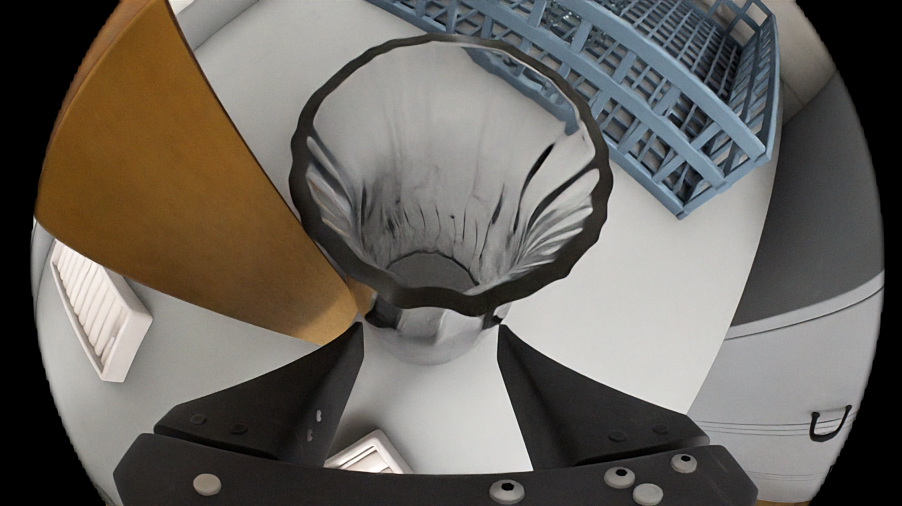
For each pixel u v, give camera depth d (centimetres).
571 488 5.9
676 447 7.6
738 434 55.4
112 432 20.8
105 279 22.3
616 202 31.0
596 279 29.0
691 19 41.0
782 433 42.4
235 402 8.8
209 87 5.3
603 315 28.4
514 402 13.6
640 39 20.6
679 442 7.6
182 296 7.5
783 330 30.4
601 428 8.5
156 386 23.1
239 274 9.7
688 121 33.9
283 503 5.1
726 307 29.8
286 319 14.7
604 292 28.8
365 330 26.3
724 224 32.0
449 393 25.8
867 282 16.2
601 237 30.0
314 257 14.3
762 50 30.3
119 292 21.6
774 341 32.6
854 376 21.4
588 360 27.3
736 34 43.5
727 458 6.1
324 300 18.2
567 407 9.7
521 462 25.0
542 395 10.6
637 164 30.4
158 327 24.3
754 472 62.2
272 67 31.4
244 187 8.0
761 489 66.0
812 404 31.8
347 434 24.3
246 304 10.9
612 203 30.9
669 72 21.0
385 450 21.4
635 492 5.4
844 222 23.4
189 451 5.7
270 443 7.4
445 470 24.4
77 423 19.5
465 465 24.6
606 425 8.6
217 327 25.1
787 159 43.4
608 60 34.8
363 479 6.0
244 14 33.3
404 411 25.2
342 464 21.6
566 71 27.6
